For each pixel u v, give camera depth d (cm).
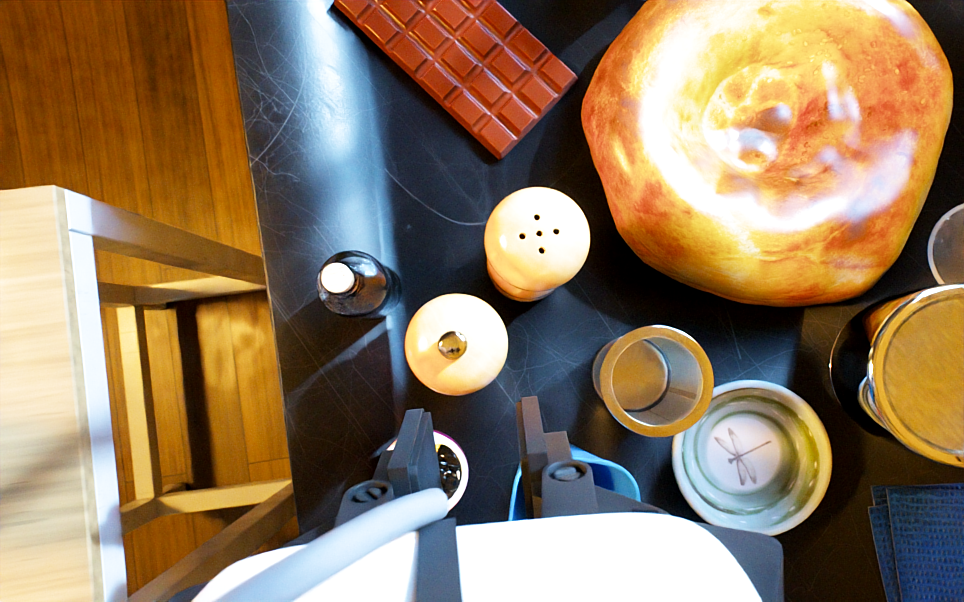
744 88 41.7
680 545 11.4
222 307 136.1
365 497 15.8
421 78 43.3
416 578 11.1
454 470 40.1
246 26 44.4
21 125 138.5
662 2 40.0
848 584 42.1
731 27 39.8
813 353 42.8
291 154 43.9
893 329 35.4
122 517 110.1
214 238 136.8
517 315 43.2
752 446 41.7
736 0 39.5
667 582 10.4
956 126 43.4
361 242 43.6
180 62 138.7
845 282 39.9
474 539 12.2
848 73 41.1
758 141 42.1
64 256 57.6
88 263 61.2
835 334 42.9
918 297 35.5
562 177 43.6
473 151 43.8
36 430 56.4
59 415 56.5
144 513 116.6
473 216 43.6
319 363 43.2
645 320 43.1
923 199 40.1
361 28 44.1
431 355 30.3
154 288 122.6
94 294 61.4
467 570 11.1
